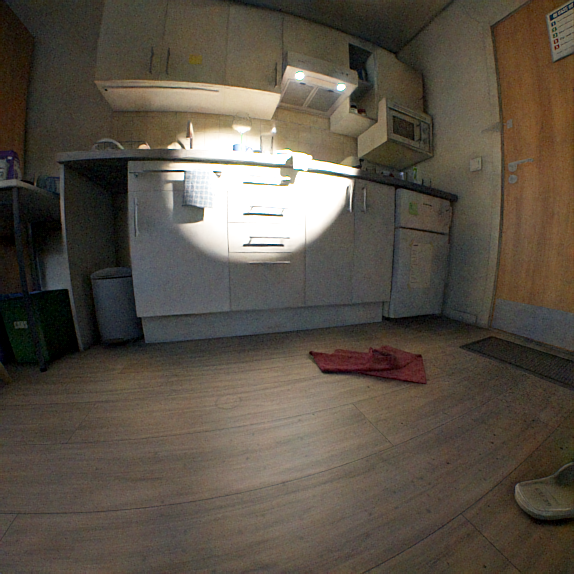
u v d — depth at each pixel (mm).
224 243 1065
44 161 1083
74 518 266
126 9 808
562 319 899
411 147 1490
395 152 1586
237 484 386
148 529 280
